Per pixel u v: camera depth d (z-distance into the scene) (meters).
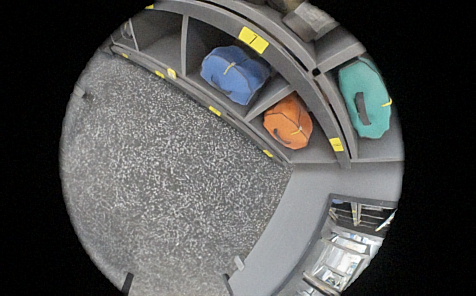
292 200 0.443
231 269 0.450
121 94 0.296
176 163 0.395
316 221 0.290
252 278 0.309
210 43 0.247
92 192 0.229
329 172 0.349
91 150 0.238
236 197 0.481
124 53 0.208
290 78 0.143
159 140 0.372
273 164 0.568
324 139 0.335
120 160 0.304
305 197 0.393
